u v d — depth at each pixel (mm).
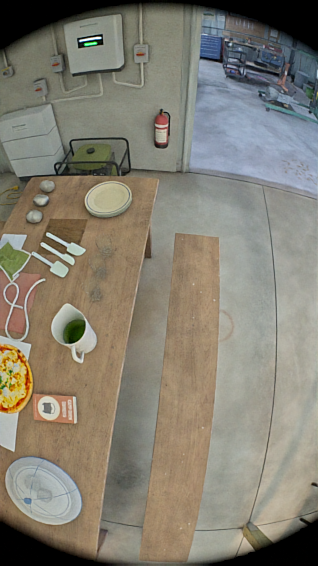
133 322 1842
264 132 3008
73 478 768
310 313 1854
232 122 3079
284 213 2302
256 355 1727
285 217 2279
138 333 1808
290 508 1140
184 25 1053
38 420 873
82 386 947
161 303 1904
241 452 1423
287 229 2214
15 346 1007
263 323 1829
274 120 3243
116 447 1457
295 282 1975
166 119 1838
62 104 1789
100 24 949
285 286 1959
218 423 1528
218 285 1466
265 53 3357
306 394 1575
